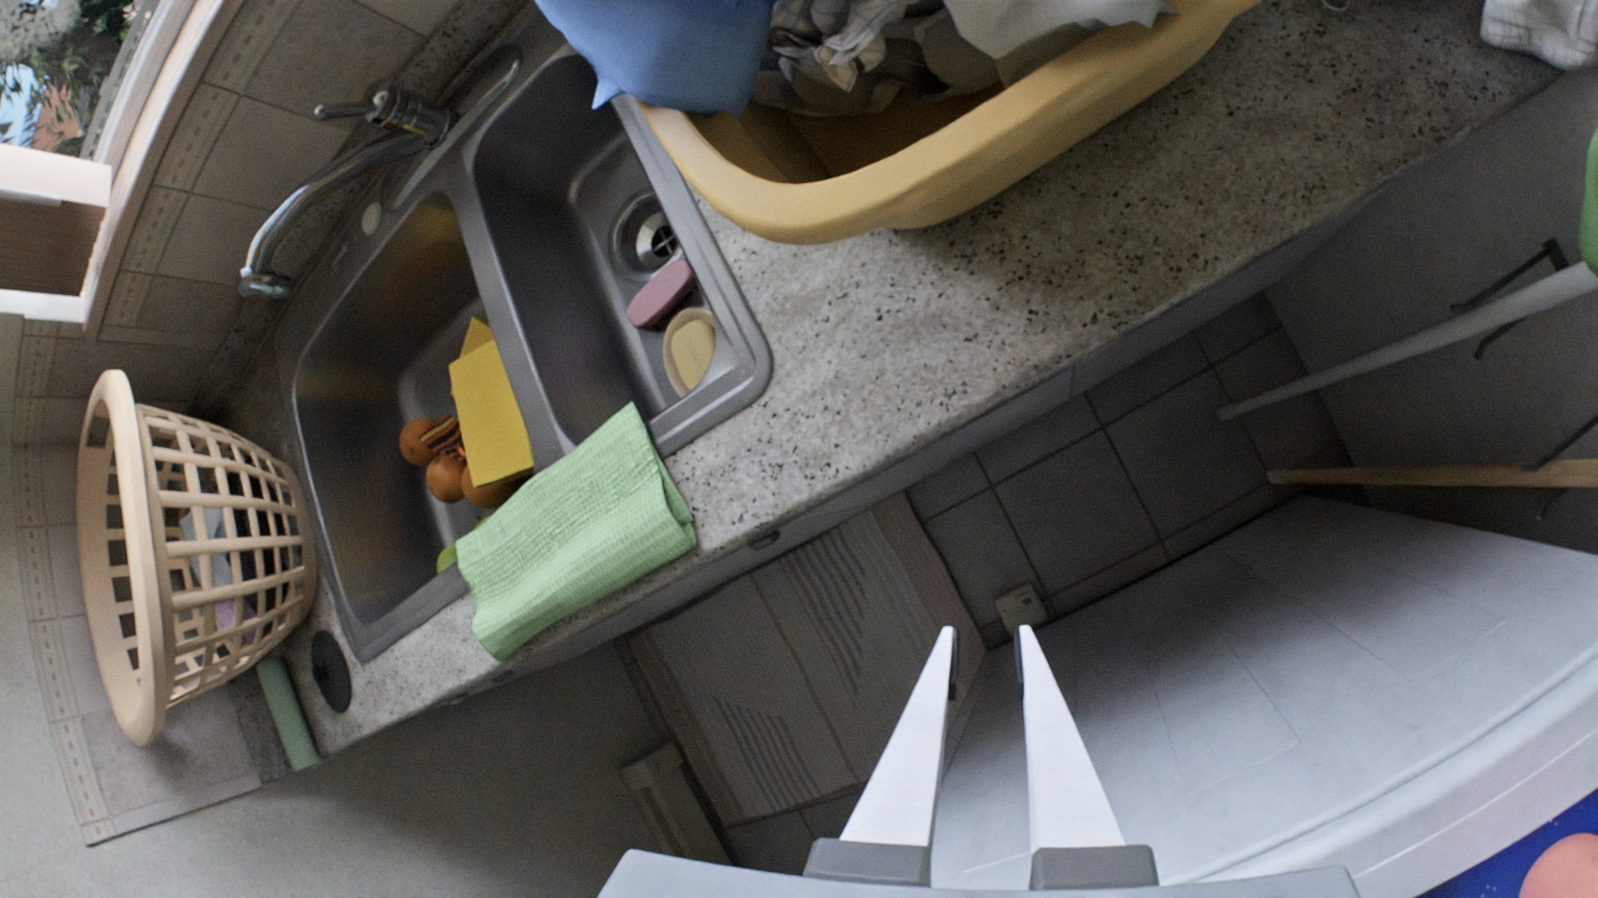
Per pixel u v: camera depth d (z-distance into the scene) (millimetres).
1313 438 1046
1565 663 239
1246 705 497
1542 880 194
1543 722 224
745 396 470
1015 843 499
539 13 558
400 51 545
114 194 488
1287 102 321
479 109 580
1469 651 331
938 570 1332
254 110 493
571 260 681
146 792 592
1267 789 368
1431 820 251
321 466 748
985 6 213
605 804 1365
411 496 856
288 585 714
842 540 1411
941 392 419
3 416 535
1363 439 927
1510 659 287
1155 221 362
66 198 393
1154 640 807
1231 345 1106
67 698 544
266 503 646
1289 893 76
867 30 244
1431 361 619
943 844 566
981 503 1307
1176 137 353
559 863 1175
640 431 500
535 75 559
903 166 250
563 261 667
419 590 629
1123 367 1029
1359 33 293
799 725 1466
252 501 622
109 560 685
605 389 626
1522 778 226
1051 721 151
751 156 324
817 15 262
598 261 705
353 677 704
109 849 505
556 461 543
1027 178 392
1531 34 181
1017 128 234
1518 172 333
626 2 243
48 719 505
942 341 418
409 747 1042
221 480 587
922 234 421
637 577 505
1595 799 196
